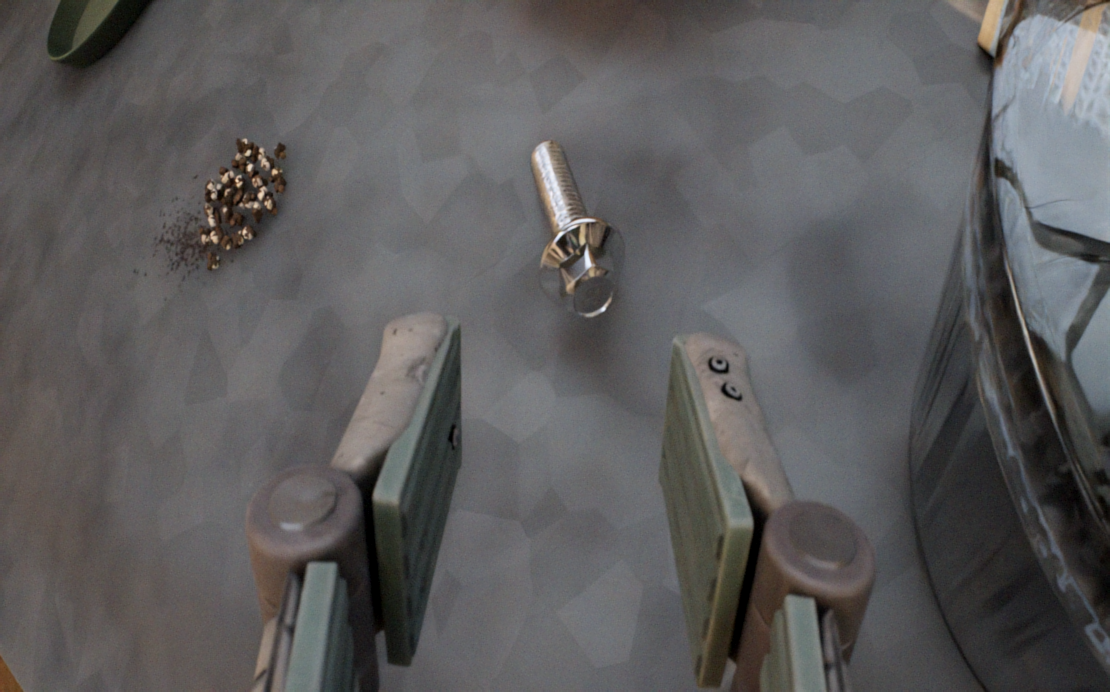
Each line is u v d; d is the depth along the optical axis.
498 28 0.260
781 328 0.186
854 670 0.152
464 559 0.191
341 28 0.292
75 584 0.234
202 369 0.248
